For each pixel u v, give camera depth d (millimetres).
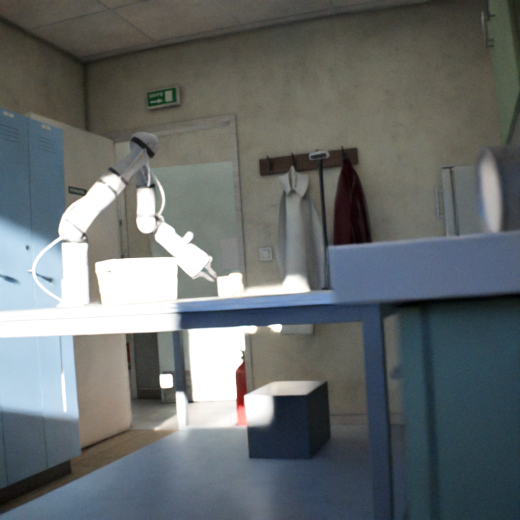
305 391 2616
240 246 4267
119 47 4431
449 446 422
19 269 3030
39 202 3217
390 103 4010
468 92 3869
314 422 2623
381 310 1381
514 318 412
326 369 4091
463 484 418
